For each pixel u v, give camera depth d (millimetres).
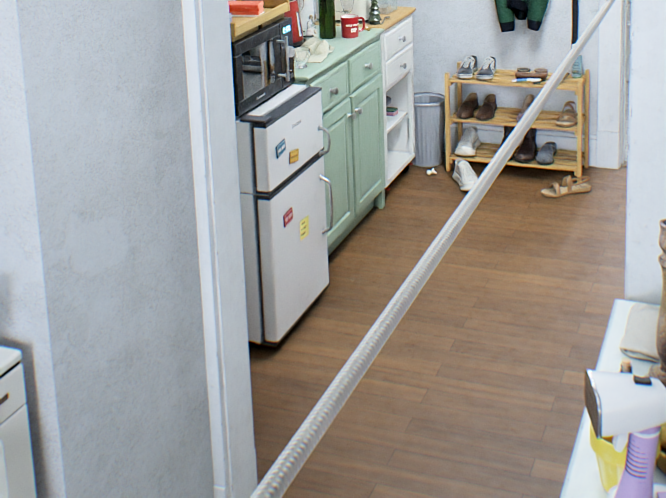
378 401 3304
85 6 2026
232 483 2627
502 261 4274
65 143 1984
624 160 5410
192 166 2448
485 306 3901
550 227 4597
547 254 4328
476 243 4454
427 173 5269
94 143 2073
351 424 3186
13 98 1880
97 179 2088
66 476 2031
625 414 1292
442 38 5506
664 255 1719
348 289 4068
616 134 5251
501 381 3397
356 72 4428
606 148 5283
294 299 3711
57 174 1965
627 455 1346
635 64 2033
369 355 231
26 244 1938
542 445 3056
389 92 5304
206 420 2565
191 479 2506
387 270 4222
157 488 2358
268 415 3245
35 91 1894
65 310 2006
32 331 1976
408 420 3198
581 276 4121
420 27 5537
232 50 3429
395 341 3667
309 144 3781
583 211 4764
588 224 4618
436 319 3814
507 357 3542
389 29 4875
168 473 2401
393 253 4379
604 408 1288
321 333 3737
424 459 3007
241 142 3476
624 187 5040
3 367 1887
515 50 5378
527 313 3839
